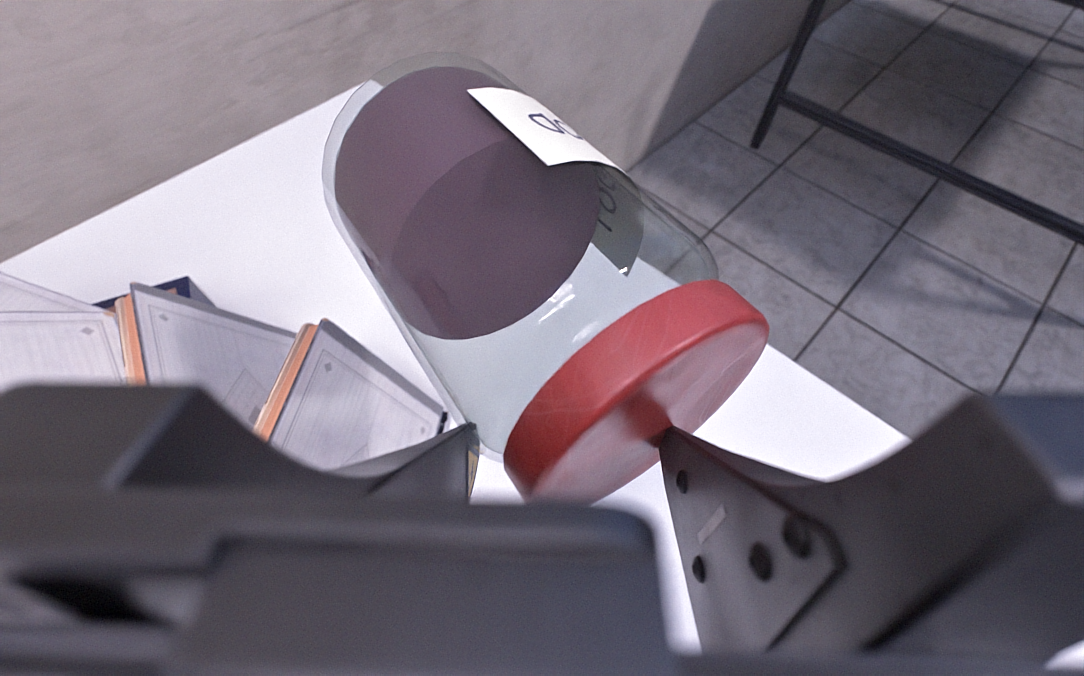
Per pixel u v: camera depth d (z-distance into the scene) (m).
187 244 0.512
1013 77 2.152
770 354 0.455
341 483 0.071
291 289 0.484
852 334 1.450
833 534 0.061
